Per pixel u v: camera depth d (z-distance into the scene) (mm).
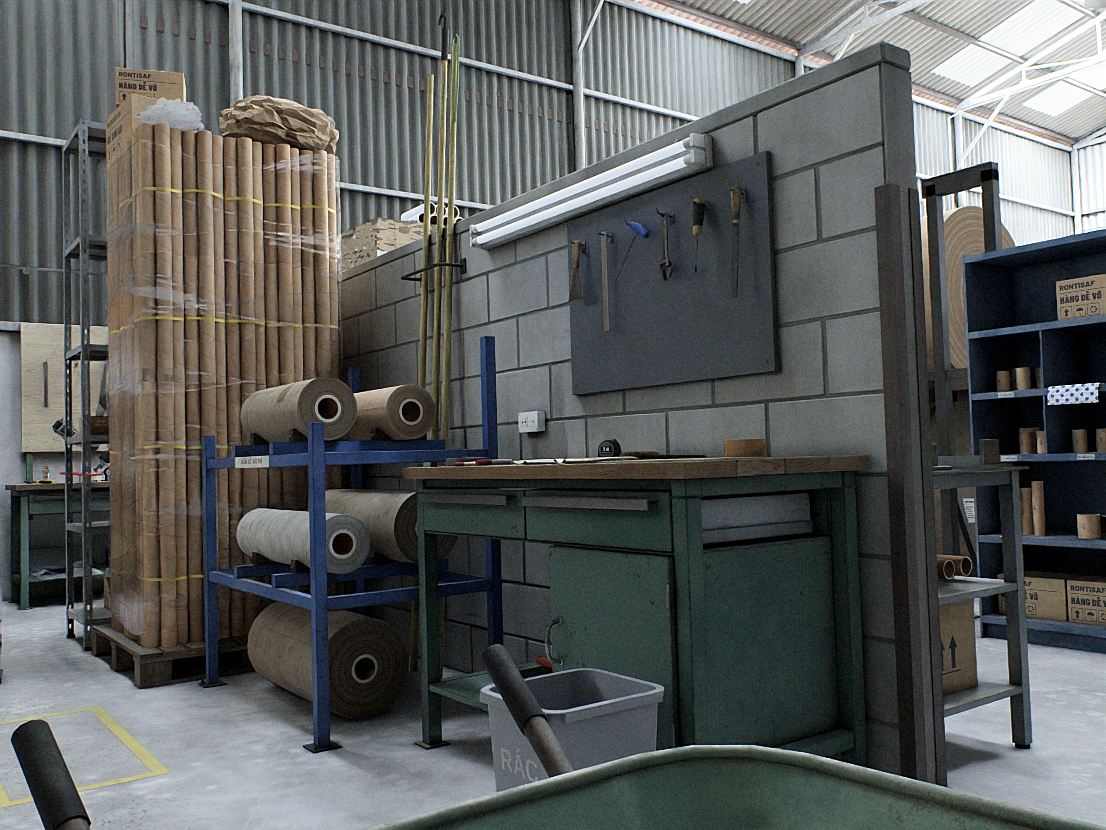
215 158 4233
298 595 3075
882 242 2326
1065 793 2376
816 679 2299
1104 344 4298
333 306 4519
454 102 4016
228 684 3857
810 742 2228
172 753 2941
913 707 2257
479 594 3830
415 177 8701
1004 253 4244
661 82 10579
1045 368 4128
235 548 4196
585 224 3245
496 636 3321
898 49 2364
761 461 2117
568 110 9795
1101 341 4308
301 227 4473
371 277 4634
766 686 2197
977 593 2624
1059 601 4140
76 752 2982
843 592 2328
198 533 4104
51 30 6996
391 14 8633
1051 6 12054
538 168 9504
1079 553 4385
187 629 4068
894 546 2299
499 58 9320
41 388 6743
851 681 2309
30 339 6719
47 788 886
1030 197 15093
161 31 7461
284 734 3112
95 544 6978
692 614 2013
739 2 10838
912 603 2275
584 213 3259
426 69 8816
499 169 9258
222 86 7727
